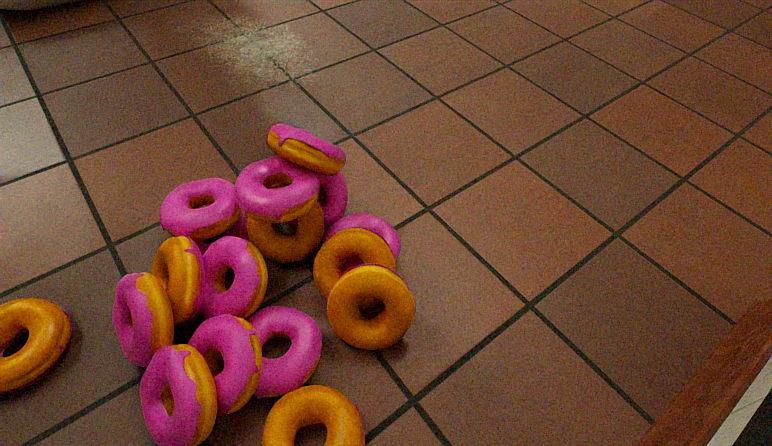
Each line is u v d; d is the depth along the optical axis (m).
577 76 0.950
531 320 0.579
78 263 0.597
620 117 0.866
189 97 0.834
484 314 0.581
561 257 0.646
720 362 0.540
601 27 1.094
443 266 0.625
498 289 0.606
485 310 0.585
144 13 1.019
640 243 0.670
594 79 0.946
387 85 0.892
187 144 0.753
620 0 1.196
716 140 0.837
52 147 0.732
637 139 0.826
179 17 1.016
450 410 0.503
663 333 0.577
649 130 0.845
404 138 0.793
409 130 0.807
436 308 0.583
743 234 0.692
